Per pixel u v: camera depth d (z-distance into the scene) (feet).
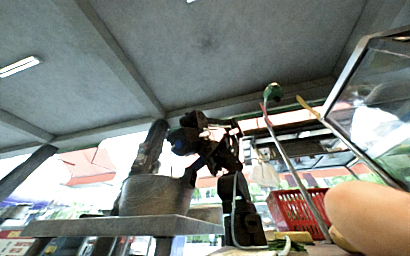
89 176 14.384
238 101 9.395
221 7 6.033
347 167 7.385
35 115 11.421
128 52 7.504
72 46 7.250
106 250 4.735
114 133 11.832
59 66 8.107
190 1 5.778
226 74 8.573
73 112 11.165
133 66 8.079
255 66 8.173
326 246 0.977
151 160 7.802
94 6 5.983
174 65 8.097
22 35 6.838
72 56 7.656
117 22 6.439
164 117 10.616
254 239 0.992
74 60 7.833
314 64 8.095
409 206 0.246
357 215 0.312
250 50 7.457
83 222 1.023
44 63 7.960
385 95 1.978
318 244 1.152
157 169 7.788
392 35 1.300
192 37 6.948
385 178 1.444
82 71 8.363
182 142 0.917
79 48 7.329
